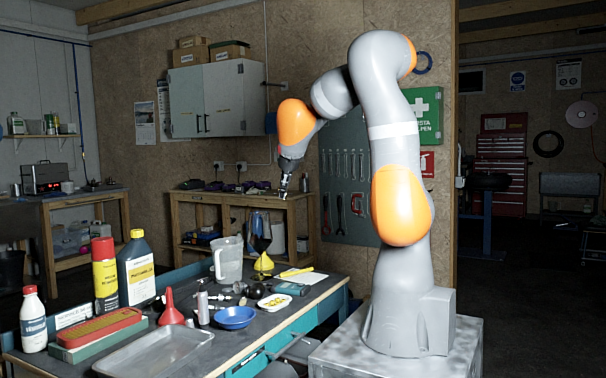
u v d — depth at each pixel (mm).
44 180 3838
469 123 6624
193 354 977
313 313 1338
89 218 4529
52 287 3680
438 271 2792
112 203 4570
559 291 3512
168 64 3885
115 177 4491
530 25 5338
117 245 4241
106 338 1049
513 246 4903
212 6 3486
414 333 1066
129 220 4322
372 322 1125
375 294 1130
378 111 1056
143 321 1147
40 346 1048
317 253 3272
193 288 1454
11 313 3417
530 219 6327
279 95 3289
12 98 3861
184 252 4060
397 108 1047
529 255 4523
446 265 2760
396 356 1063
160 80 3962
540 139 6138
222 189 3340
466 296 3467
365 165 2963
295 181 3303
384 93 1034
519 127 6231
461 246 4974
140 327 1139
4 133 3815
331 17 2986
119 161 4424
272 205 3034
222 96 3215
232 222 3537
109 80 4359
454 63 2591
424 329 1079
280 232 3221
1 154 3800
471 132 6624
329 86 1175
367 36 1025
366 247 3048
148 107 4091
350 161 3020
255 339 1074
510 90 6267
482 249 4793
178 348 1031
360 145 2966
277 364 1449
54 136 3977
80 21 4298
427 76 2686
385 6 2775
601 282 3691
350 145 3006
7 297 3776
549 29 5237
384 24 2793
